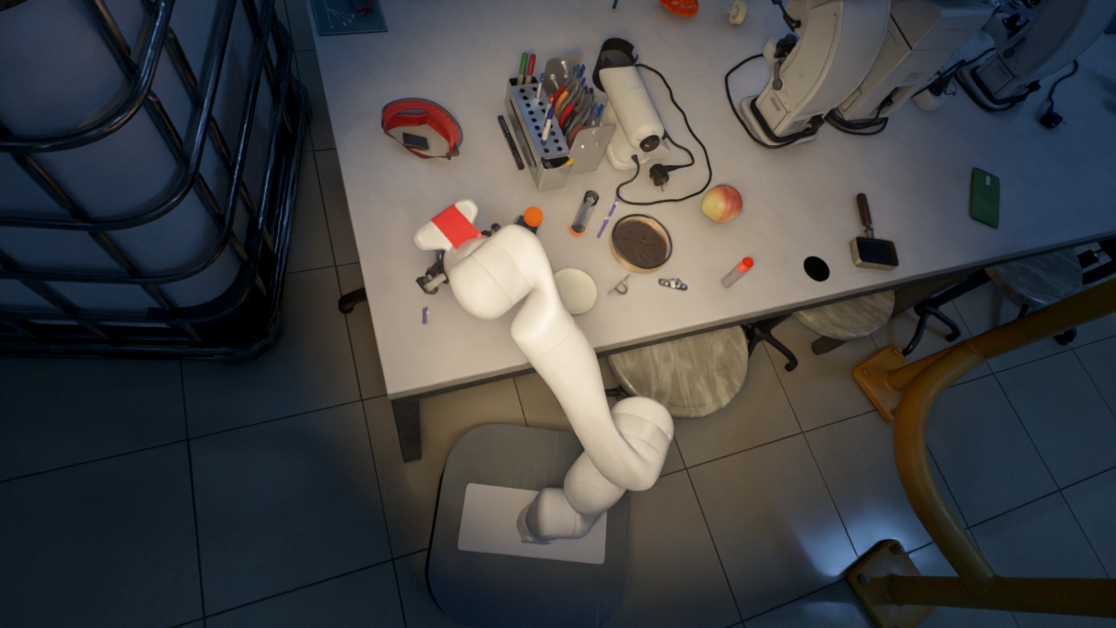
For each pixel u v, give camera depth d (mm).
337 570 1531
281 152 1837
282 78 1691
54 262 1159
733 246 1259
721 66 1474
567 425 1816
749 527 1813
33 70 766
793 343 2114
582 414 683
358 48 1252
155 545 1467
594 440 706
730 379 1413
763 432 1950
